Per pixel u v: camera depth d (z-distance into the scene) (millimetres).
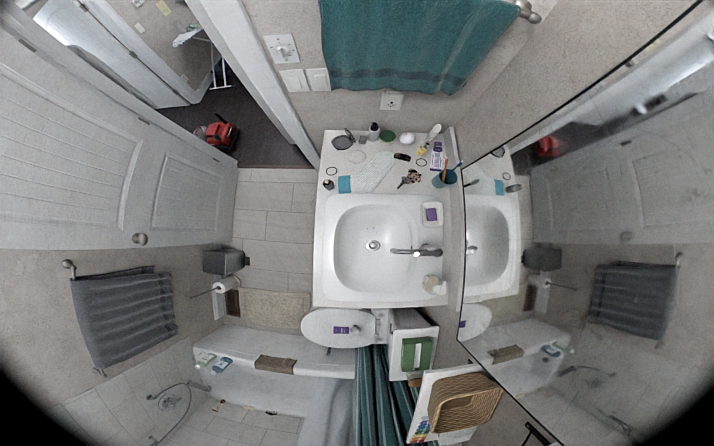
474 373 333
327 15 278
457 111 739
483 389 249
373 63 423
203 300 1171
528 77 381
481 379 296
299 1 286
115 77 500
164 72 1356
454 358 551
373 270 861
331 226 789
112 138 556
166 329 668
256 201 1674
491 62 450
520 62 392
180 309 915
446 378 333
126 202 644
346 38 340
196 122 1912
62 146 327
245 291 1421
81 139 405
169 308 759
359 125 899
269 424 523
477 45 331
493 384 261
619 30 122
